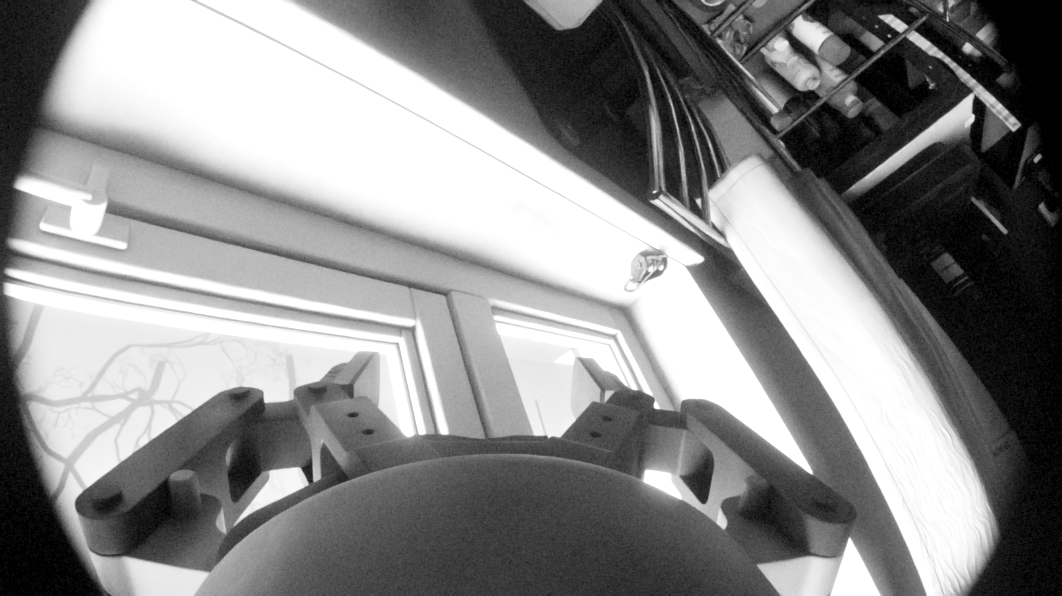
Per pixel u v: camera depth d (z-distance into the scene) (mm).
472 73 650
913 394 550
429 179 492
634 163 1066
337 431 87
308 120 391
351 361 146
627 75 1387
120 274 307
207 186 391
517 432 488
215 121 359
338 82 374
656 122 637
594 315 813
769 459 97
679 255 820
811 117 1301
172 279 330
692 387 800
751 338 904
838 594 583
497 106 635
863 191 880
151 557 62
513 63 903
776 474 91
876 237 911
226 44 316
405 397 453
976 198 1208
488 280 633
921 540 516
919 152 828
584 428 97
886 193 846
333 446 87
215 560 62
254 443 108
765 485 87
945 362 664
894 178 855
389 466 72
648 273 778
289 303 400
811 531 76
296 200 454
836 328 635
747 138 1208
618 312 902
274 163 412
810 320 665
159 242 335
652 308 883
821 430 877
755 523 86
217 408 101
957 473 498
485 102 607
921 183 818
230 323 366
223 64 326
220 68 328
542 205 587
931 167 810
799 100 1265
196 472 82
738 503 93
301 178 436
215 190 395
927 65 782
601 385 141
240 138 380
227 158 390
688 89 1246
